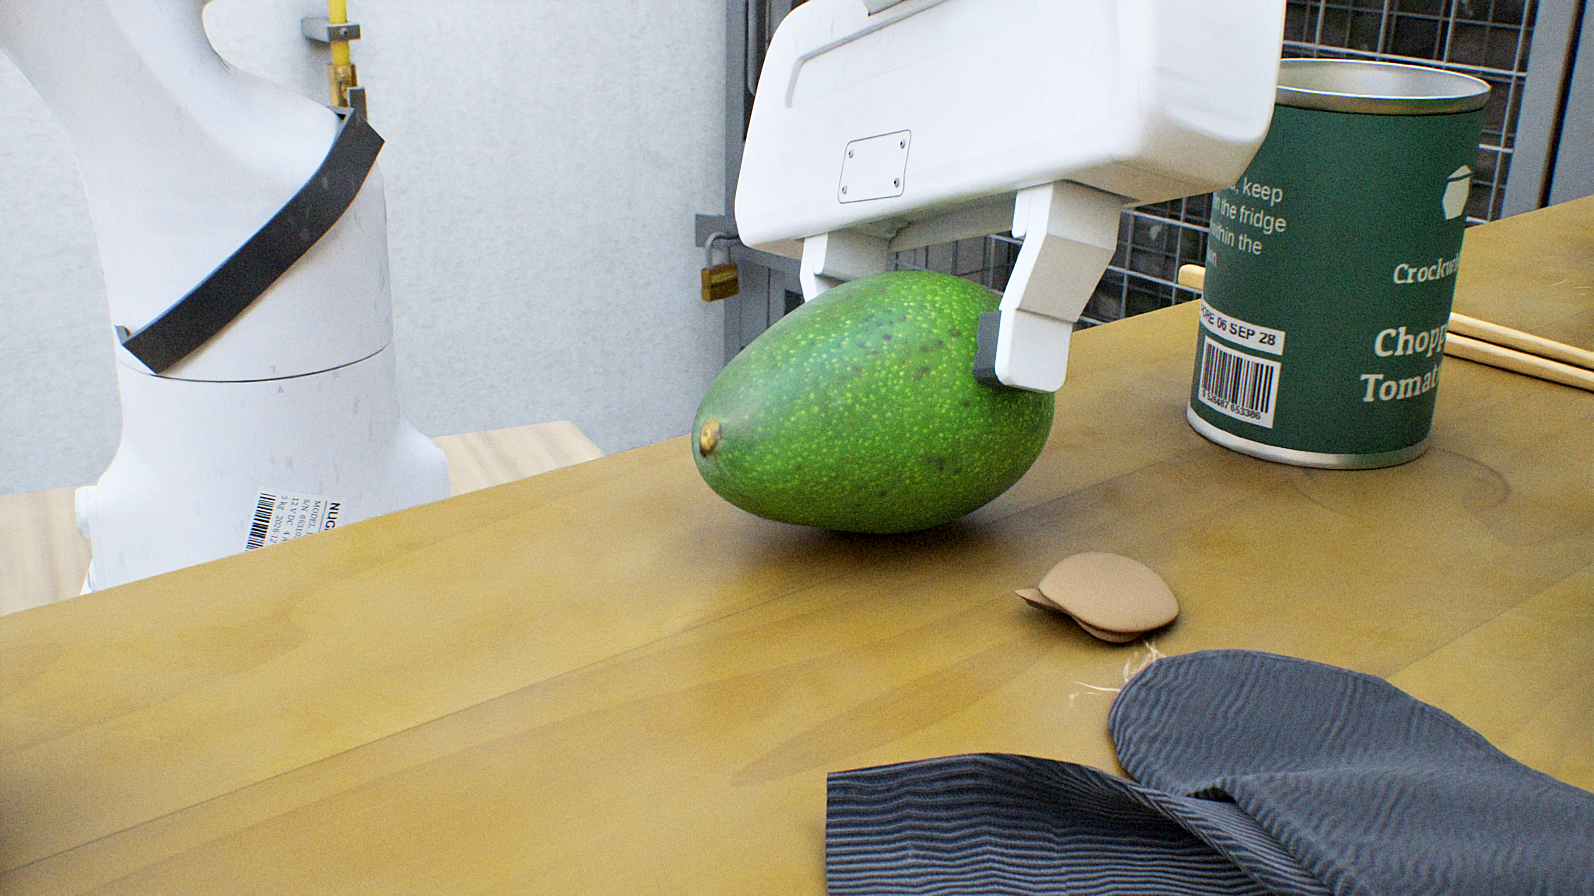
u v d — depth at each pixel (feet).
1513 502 1.543
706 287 5.617
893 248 1.595
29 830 0.999
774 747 1.108
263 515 2.138
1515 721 1.164
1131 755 1.084
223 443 2.101
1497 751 1.101
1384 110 1.483
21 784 1.045
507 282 5.432
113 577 2.199
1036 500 1.520
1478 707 1.181
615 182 5.596
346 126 2.104
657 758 1.092
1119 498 1.529
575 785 1.059
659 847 0.998
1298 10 5.706
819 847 1.002
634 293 5.786
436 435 5.425
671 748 1.104
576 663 1.210
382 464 2.240
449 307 5.316
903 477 1.322
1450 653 1.257
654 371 5.948
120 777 1.055
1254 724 1.126
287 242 2.029
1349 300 1.549
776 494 1.309
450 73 5.077
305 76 4.778
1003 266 6.751
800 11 1.639
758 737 1.120
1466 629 1.296
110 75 1.910
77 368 4.594
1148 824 0.998
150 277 2.035
